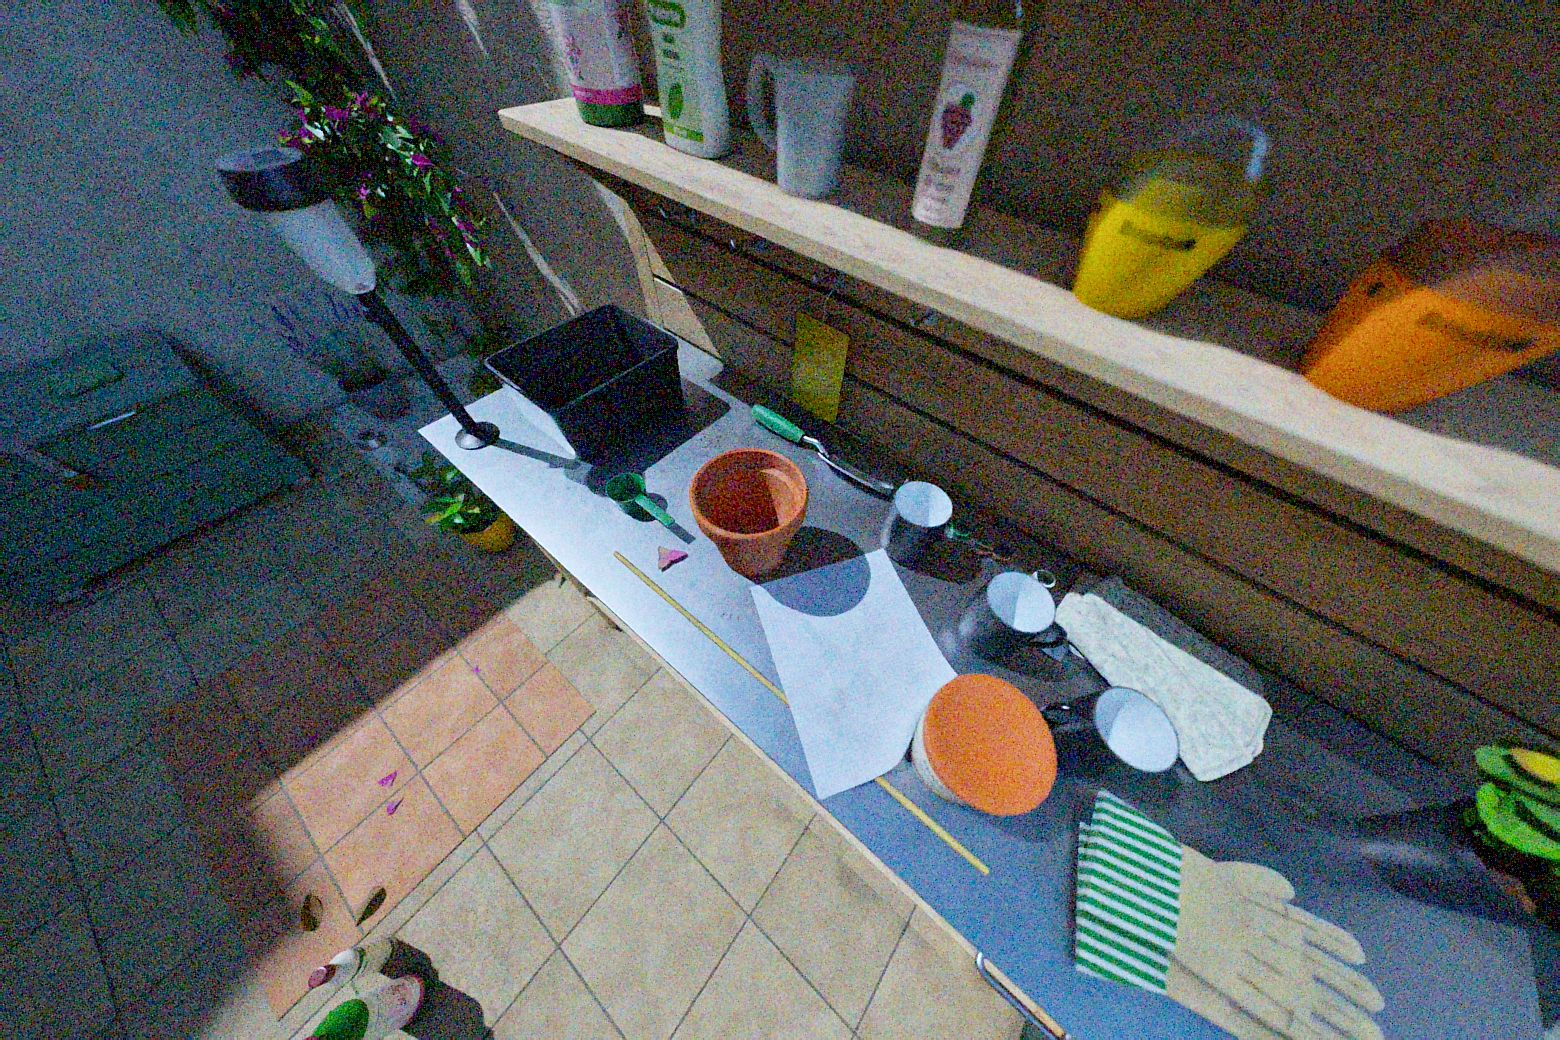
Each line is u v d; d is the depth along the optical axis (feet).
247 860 3.445
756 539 1.538
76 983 3.033
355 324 6.081
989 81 1.018
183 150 4.386
